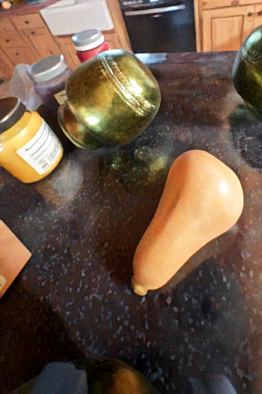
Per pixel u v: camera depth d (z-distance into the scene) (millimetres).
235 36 1397
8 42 2186
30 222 216
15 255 188
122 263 171
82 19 1655
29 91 630
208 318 137
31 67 315
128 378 82
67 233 200
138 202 209
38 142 236
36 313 157
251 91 221
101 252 181
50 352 140
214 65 385
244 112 276
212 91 325
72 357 136
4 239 202
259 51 205
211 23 1396
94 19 1619
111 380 78
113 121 204
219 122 271
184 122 285
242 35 1382
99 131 205
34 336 148
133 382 81
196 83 351
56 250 190
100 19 1602
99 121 202
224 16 1333
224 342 128
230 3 1271
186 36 1504
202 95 323
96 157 268
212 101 307
